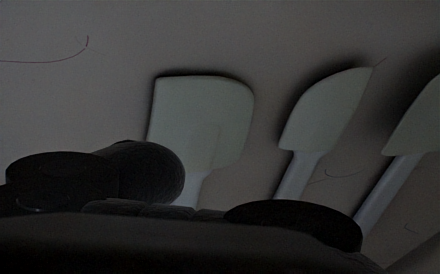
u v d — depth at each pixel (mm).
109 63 344
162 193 198
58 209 140
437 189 542
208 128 391
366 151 470
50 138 385
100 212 139
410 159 472
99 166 188
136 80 359
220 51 354
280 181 479
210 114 383
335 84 382
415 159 473
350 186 507
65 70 342
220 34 344
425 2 356
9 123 367
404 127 421
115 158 194
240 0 327
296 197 485
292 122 406
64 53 332
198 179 438
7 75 336
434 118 427
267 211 142
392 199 540
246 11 334
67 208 141
